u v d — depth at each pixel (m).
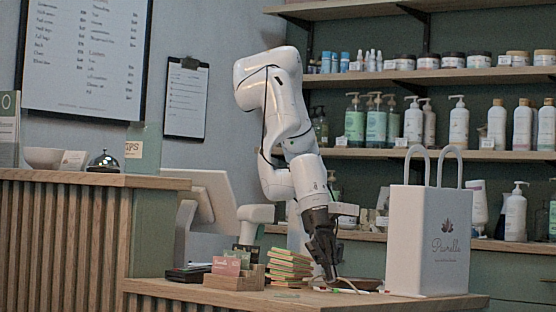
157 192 2.627
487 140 3.887
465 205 2.621
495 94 4.160
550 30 4.032
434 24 4.366
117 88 4.115
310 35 4.753
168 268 2.652
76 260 2.698
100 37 4.051
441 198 2.547
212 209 2.841
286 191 2.615
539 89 4.041
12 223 2.864
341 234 4.123
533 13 4.084
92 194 2.677
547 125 3.778
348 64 4.445
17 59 3.765
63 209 2.730
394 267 2.528
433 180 4.305
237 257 2.459
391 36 4.496
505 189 4.096
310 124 2.885
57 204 2.770
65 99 3.926
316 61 4.740
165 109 4.302
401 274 2.512
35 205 2.804
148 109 4.248
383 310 2.318
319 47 4.736
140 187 2.573
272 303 2.238
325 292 2.502
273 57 2.815
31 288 2.788
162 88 4.304
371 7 4.333
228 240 4.586
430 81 4.183
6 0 3.738
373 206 4.479
